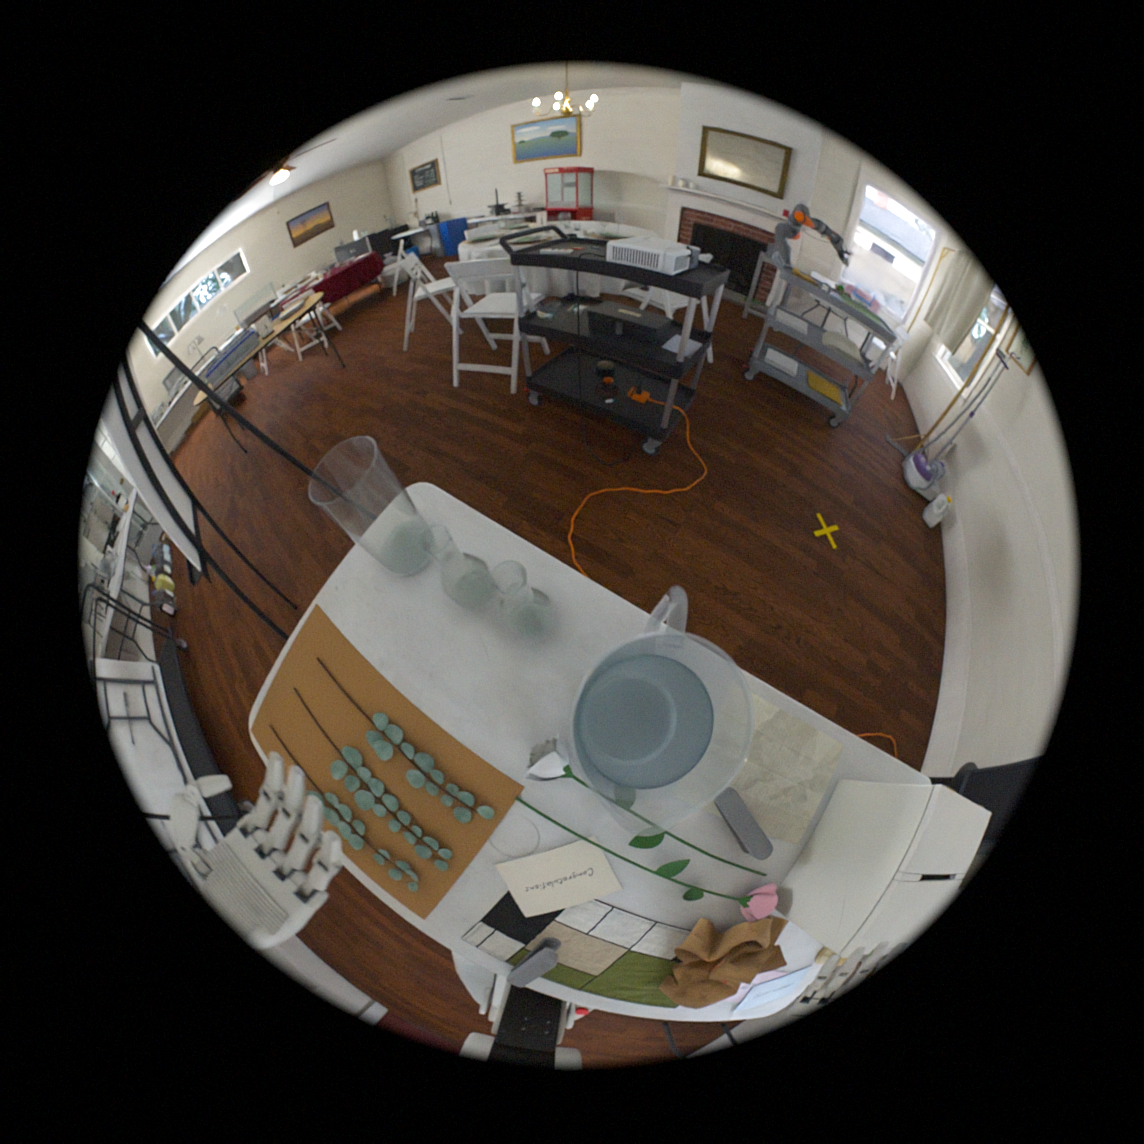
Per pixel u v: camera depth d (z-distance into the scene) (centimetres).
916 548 132.1
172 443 227.4
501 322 220.2
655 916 25.3
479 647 41.6
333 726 35.6
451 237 352.2
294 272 275.1
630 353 107.1
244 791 75.1
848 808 25.6
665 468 148.6
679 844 30.3
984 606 79.3
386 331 235.9
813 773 32.7
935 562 128.0
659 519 136.6
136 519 133.0
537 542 132.2
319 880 8.7
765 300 258.4
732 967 14.8
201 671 98.4
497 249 133.1
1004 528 69.7
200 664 100.1
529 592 44.8
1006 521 67.9
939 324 100.0
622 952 22.1
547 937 23.6
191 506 45.9
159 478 26.9
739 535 133.6
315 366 223.8
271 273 230.7
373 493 145.1
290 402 198.0
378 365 203.3
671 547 131.1
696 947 19.3
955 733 67.9
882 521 139.3
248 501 149.7
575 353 164.7
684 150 127.8
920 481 142.9
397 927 59.9
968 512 109.4
